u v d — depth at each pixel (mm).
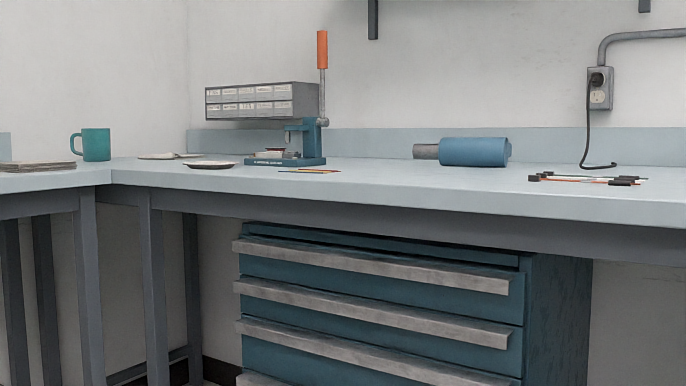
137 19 1958
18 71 1634
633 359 1365
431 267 941
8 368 1651
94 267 1364
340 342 1076
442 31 1568
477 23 1510
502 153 1254
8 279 1571
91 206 1349
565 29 1386
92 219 1353
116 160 1713
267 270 1178
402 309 997
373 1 1653
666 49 1267
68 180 1255
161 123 2068
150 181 1266
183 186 1205
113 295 1938
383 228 992
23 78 1647
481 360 929
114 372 1955
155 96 2040
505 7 1464
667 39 1264
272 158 1402
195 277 2158
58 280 1770
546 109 1430
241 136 2000
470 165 1305
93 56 1829
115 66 1898
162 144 2077
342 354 1046
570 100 1396
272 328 1154
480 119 1530
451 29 1553
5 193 1144
